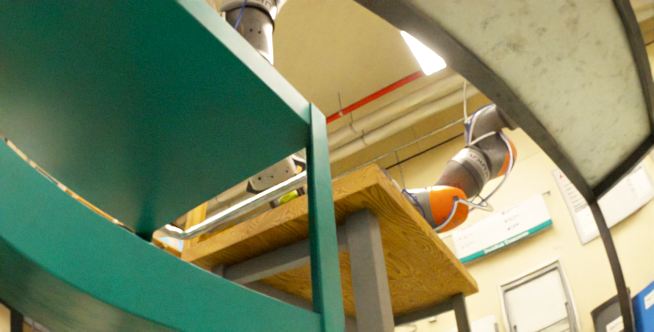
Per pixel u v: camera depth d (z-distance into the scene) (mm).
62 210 132
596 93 489
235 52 363
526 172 2790
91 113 389
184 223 4588
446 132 3568
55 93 344
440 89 2998
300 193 736
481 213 2886
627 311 519
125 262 159
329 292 323
